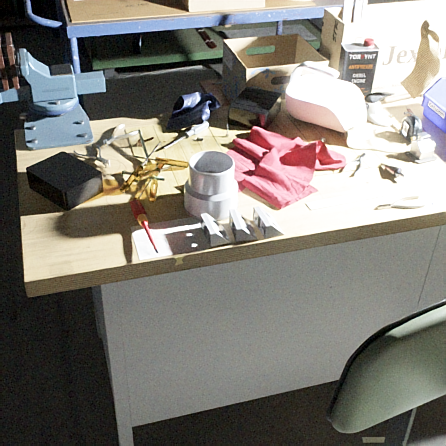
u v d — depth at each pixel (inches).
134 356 64.21
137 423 70.79
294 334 69.34
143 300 60.00
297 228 59.18
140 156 68.96
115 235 57.81
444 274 70.56
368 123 76.32
